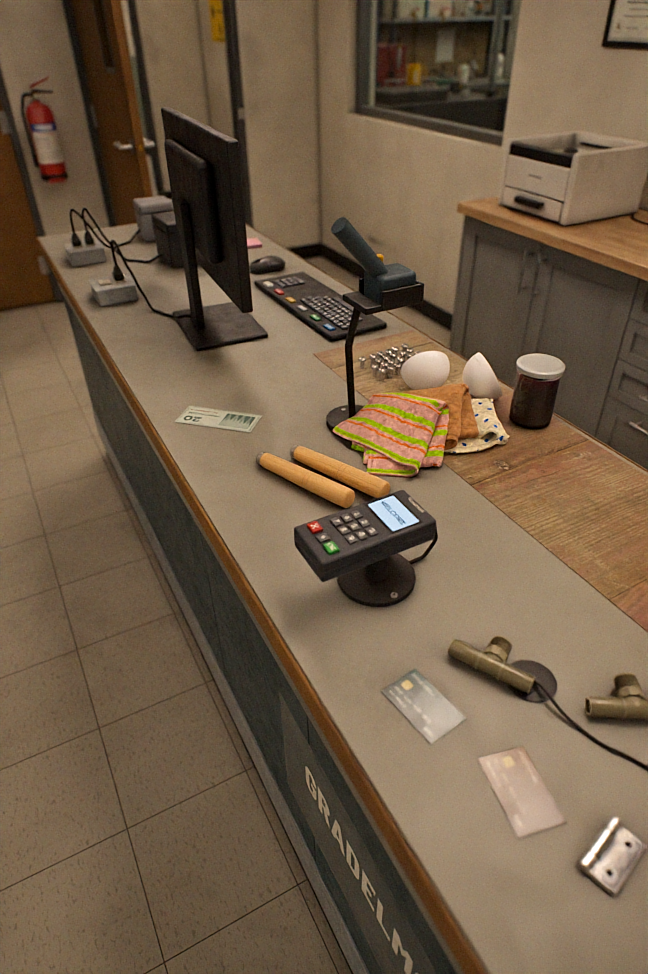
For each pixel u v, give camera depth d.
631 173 2.329
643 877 0.588
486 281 2.692
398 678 0.764
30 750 1.692
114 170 3.771
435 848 0.610
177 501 1.428
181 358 1.465
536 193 2.378
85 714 1.777
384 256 4.227
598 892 0.578
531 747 0.692
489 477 1.084
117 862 1.468
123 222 3.976
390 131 3.779
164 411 1.274
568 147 2.547
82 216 1.953
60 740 1.714
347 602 0.862
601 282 2.178
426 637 0.813
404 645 0.803
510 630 0.821
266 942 1.340
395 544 0.813
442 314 3.851
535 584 0.885
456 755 0.685
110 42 3.037
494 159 3.124
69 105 3.729
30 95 3.533
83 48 3.556
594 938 0.550
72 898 1.410
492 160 3.137
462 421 1.149
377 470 1.098
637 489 1.053
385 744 0.696
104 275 1.924
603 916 0.563
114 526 2.419
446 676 0.766
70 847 1.496
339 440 1.183
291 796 1.259
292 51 4.140
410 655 0.791
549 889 0.581
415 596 0.869
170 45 5.738
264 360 1.453
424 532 0.828
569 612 0.844
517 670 0.742
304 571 0.910
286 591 0.879
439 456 1.101
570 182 2.232
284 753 1.191
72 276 1.920
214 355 1.476
